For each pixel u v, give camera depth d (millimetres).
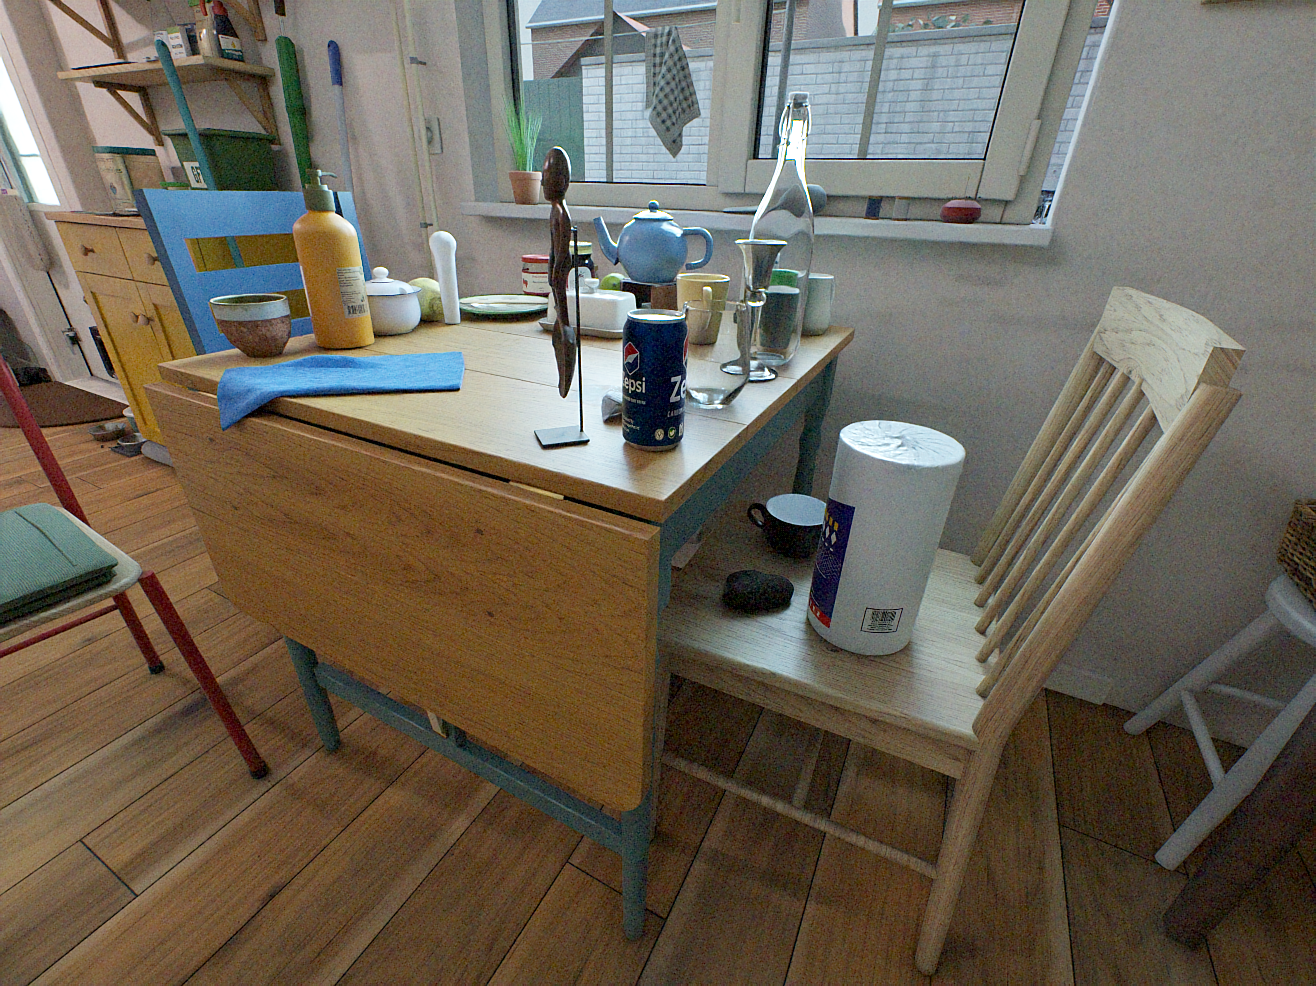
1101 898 915
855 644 730
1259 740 870
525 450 544
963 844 692
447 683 695
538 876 923
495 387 712
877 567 675
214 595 1525
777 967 823
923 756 674
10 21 1989
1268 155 847
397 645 715
